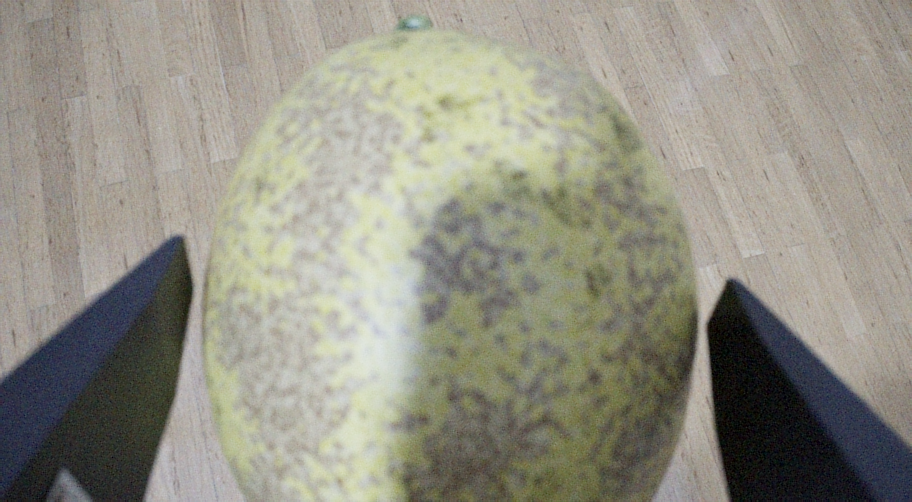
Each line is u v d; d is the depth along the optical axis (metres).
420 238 0.087
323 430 0.091
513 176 0.089
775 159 0.466
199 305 0.389
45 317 0.376
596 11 0.483
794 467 0.089
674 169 0.453
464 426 0.089
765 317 0.100
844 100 0.490
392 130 0.091
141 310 0.086
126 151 0.409
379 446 0.090
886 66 0.507
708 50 0.486
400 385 0.088
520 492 0.092
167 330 0.095
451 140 0.090
